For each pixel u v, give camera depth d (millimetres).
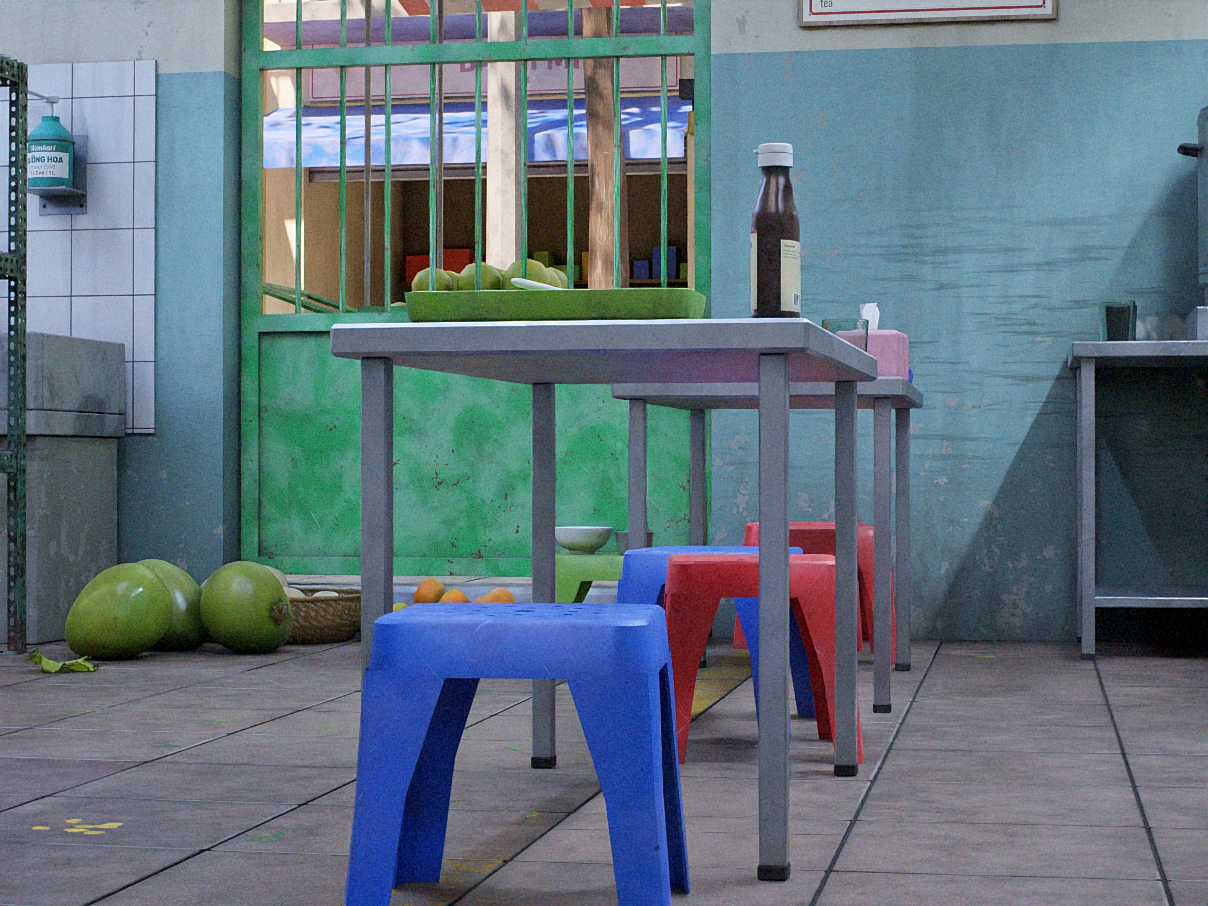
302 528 5149
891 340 3620
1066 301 4732
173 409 5094
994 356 4759
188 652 4461
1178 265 4690
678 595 2828
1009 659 4298
